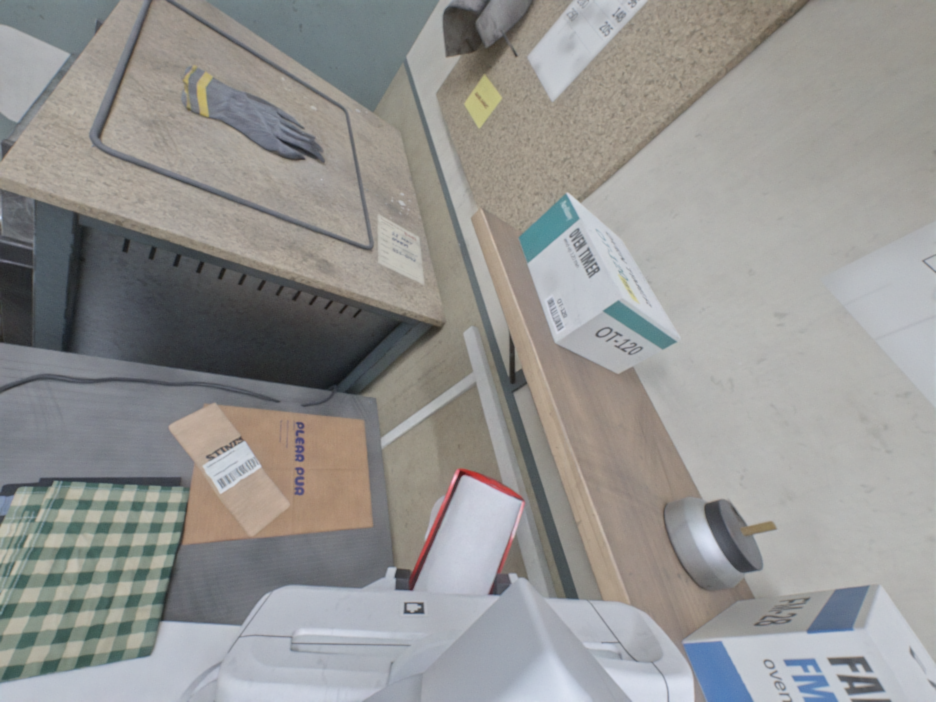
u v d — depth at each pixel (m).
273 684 0.140
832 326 0.336
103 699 0.413
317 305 0.720
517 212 0.652
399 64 1.248
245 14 1.074
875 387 0.309
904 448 0.291
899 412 0.297
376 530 0.710
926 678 0.200
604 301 0.319
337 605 0.191
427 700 0.088
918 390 0.292
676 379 0.422
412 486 0.727
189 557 0.522
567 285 0.355
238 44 0.786
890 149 0.334
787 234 0.375
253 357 0.814
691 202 0.452
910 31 0.341
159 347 0.729
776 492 0.340
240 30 0.829
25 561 0.426
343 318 0.767
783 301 0.366
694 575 0.274
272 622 0.175
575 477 0.263
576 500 0.259
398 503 0.748
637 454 0.333
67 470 0.492
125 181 0.462
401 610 0.189
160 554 0.497
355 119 0.959
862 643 0.180
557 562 0.478
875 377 0.310
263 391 0.714
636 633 0.179
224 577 0.535
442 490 0.662
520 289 0.362
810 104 0.385
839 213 0.350
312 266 0.587
